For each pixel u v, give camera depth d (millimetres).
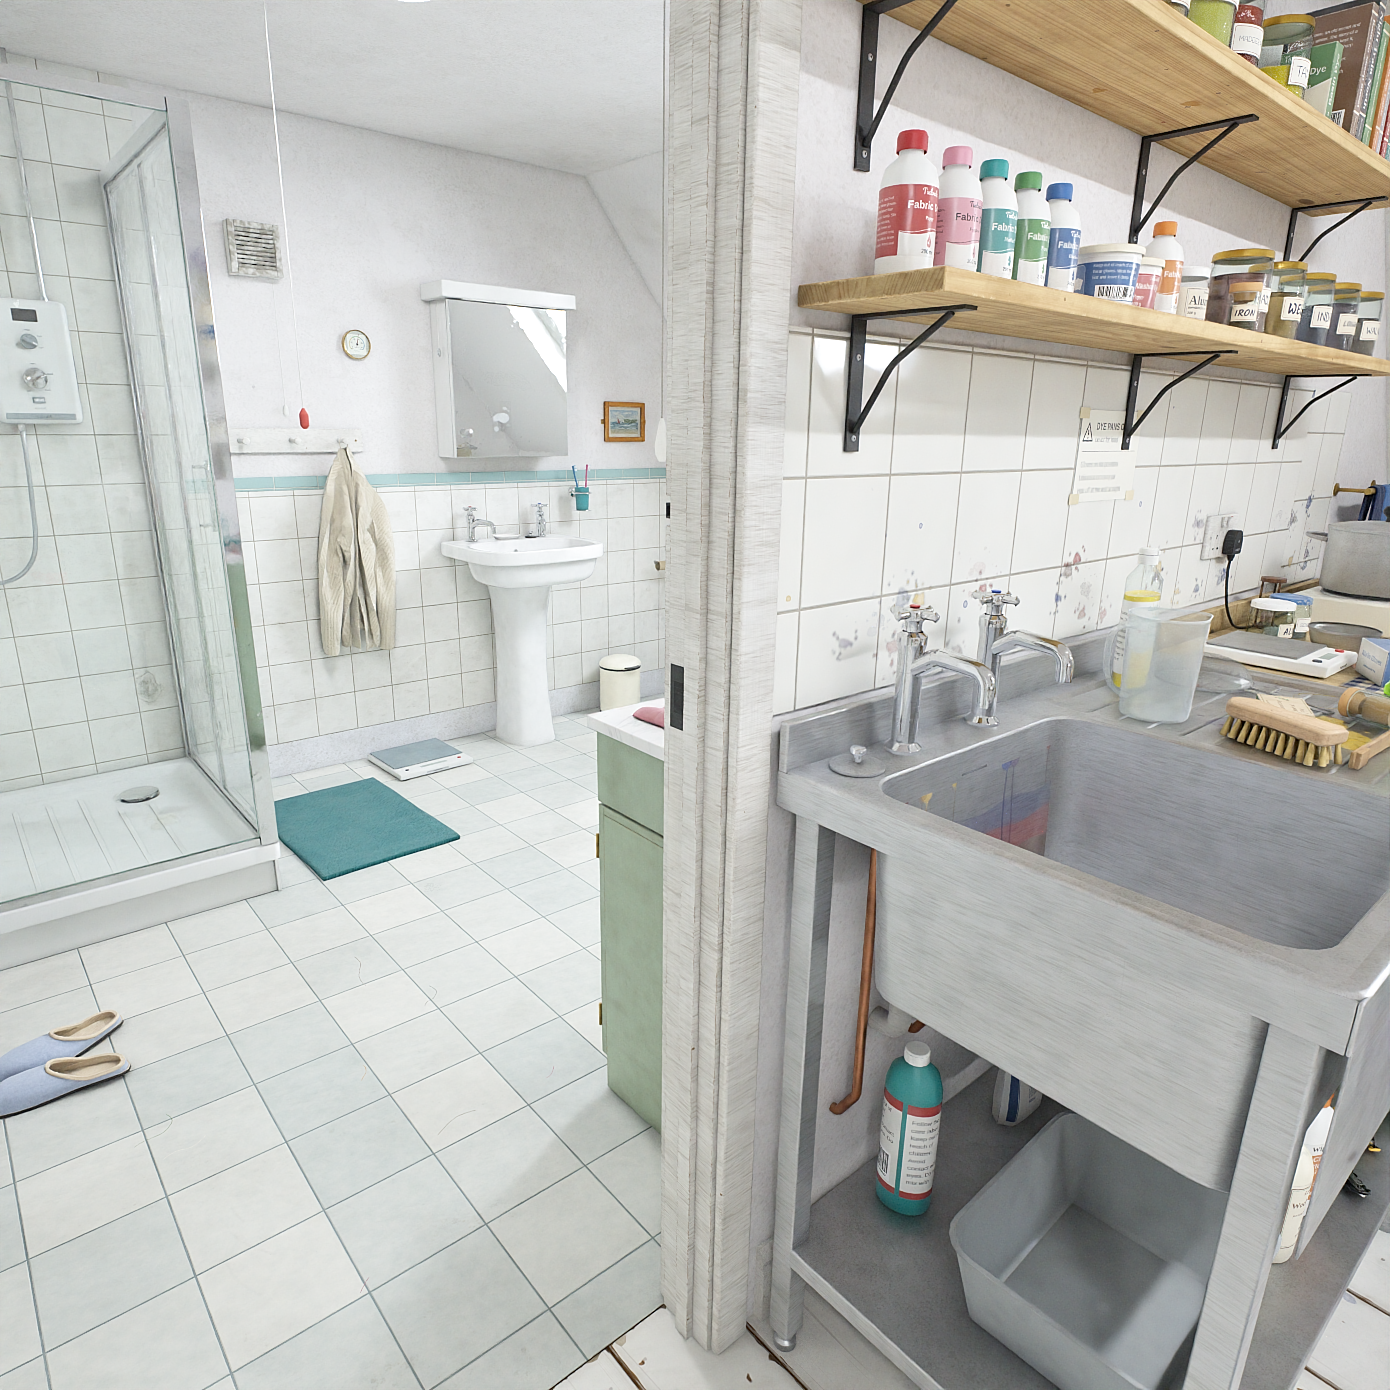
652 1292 1413
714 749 1067
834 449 1050
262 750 2470
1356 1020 665
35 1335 1324
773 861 1164
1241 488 1867
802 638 1089
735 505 979
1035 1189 1287
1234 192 1571
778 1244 1281
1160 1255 1256
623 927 1696
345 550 3267
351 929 2405
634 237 3772
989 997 968
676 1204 1315
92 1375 1270
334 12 2208
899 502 1150
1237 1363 795
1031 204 1008
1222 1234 783
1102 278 1104
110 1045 1943
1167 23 974
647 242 3747
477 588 3769
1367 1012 675
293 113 2951
